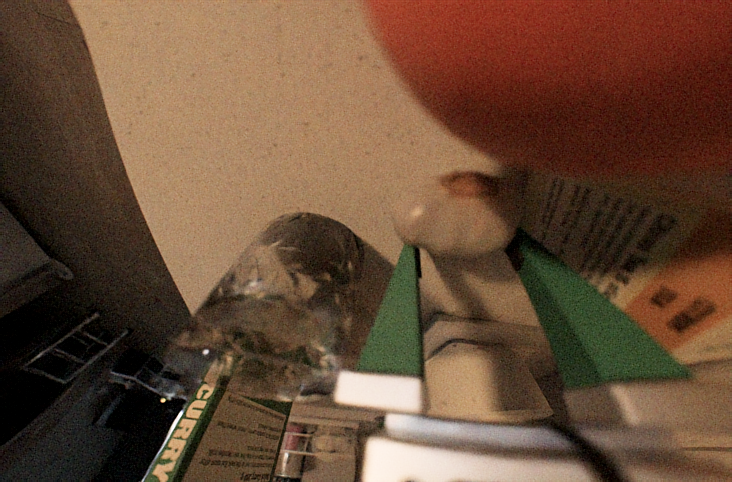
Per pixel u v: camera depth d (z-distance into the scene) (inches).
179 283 7.39
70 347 118.25
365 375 2.50
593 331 2.24
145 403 115.93
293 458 32.36
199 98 3.50
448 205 3.12
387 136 3.95
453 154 4.13
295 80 3.35
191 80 3.30
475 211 3.02
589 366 2.09
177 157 4.26
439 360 9.43
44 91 25.85
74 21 20.84
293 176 4.55
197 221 5.44
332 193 4.81
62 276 58.19
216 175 4.55
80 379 82.45
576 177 3.11
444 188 3.22
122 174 36.36
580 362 2.24
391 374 2.46
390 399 2.23
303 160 4.31
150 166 4.39
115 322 82.19
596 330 2.23
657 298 2.24
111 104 3.47
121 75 3.15
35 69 23.97
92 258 53.62
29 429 63.50
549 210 3.91
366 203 4.96
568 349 2.47
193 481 3.98
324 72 3.27
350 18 2.76
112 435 96.24
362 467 36.51
